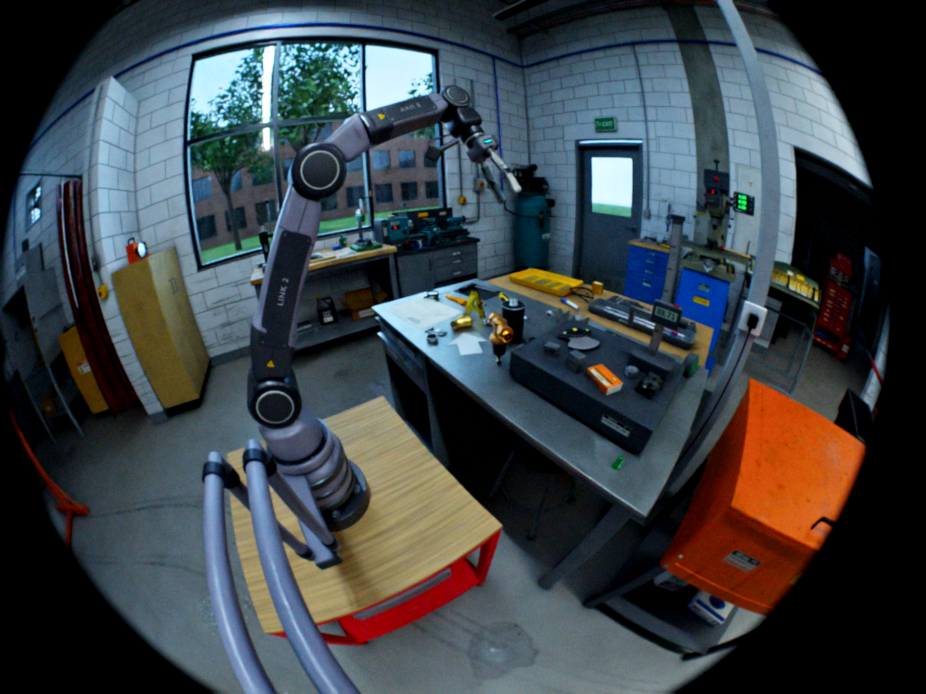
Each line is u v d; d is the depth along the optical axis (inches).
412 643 19.16
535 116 138.18
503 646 17.83
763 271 15.38
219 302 86.66
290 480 15.31
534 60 119.48
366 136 13.73
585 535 34.40
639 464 16.01
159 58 30.87
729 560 5.98
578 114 115.43
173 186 61.90
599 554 29.95
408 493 22.16
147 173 52.24
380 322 46.57
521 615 22.82
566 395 22.30
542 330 37.79
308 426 16.55
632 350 22.91
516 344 34.88
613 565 26.94
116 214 39.85
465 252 120.48
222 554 3.23
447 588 25.73
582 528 35.92
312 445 16.67
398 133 15.53
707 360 64.22
